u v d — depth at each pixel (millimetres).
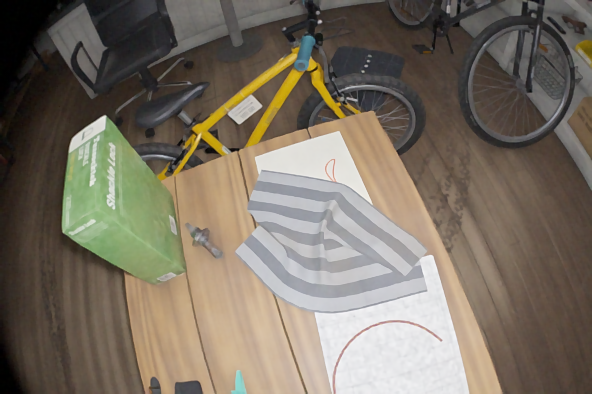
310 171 611
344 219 569
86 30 1345
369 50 1798
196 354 482
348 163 616
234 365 475
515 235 1303
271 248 552
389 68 1721
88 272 1297
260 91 1693
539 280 1215
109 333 1175
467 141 1509
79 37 1353
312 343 489
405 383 453
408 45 1838
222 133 1581
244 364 476
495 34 1070
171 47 1327
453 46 1845
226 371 471
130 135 1639
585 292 1170
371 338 485
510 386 1047
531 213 1342
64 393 1025
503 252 1275
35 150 1730
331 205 557
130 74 1251
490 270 1247
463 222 1337
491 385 443
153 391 351
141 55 1225
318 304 506
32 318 1180
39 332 1150
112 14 1221
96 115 1770
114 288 1263
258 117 1610
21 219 1462
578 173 1428
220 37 1978
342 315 501
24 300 1223
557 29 1185
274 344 489
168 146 1010
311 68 960
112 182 351
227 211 585
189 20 1741
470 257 1274
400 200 581
